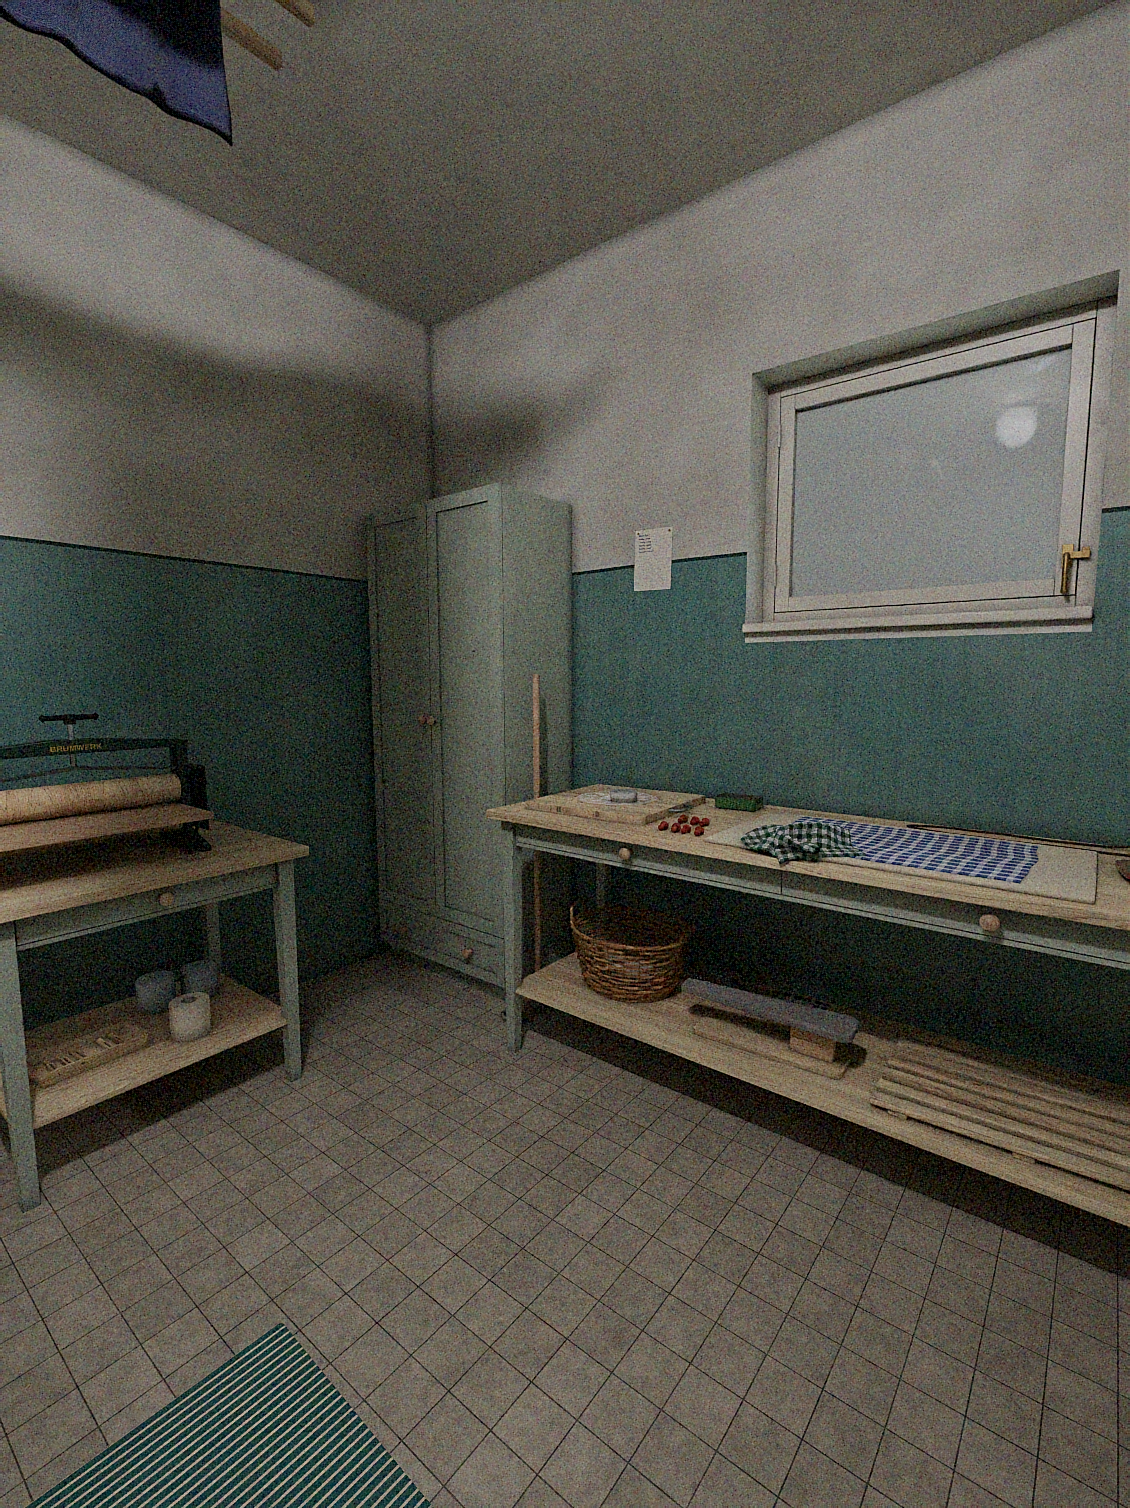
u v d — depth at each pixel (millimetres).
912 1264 1400
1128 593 1603
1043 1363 1190
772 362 2071
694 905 2420
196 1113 1897
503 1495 1001
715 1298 1326
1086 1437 1070
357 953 2918
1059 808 1728
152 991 2041
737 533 2193
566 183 2105
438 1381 1168
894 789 1970
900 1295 1329
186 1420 1096
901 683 1932
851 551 2129
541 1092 1997
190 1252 1433
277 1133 1815
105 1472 1020
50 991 2053
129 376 2098
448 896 2649
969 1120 1497
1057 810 1731
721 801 2131
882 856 1513
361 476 2765
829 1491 1003
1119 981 1682
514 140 1933
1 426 1866
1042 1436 1073
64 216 1937
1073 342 1722
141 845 2006
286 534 2535
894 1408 1119
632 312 2352
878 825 1839
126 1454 1045
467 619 2441
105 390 2051
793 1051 1780
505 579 2338
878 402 2041
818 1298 1324
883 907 1457
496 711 2382
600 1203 1572
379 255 2465
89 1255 1422
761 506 2239
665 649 2397
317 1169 1681
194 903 1795
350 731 2813
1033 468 1820
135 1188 1614
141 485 2147
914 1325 1266
